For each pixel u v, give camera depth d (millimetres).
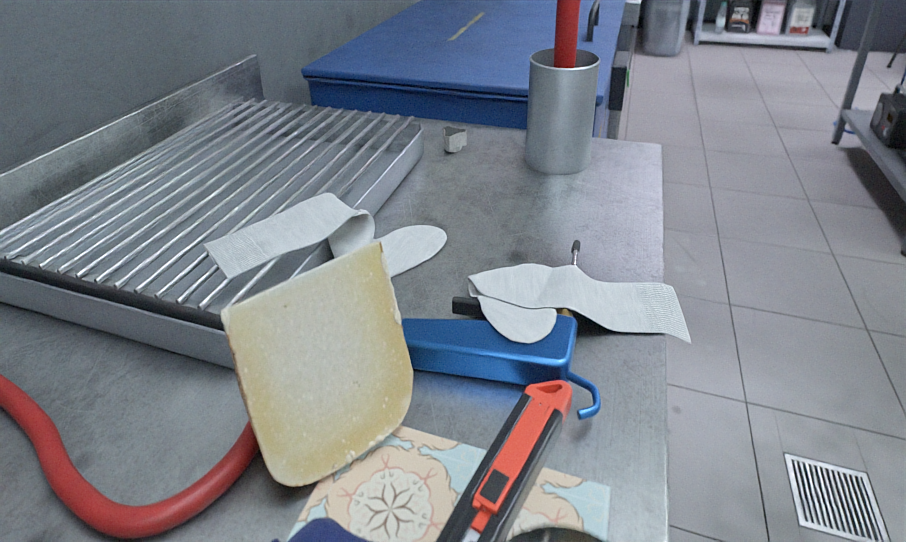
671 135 3215
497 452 313
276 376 294
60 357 410
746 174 2788
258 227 459
